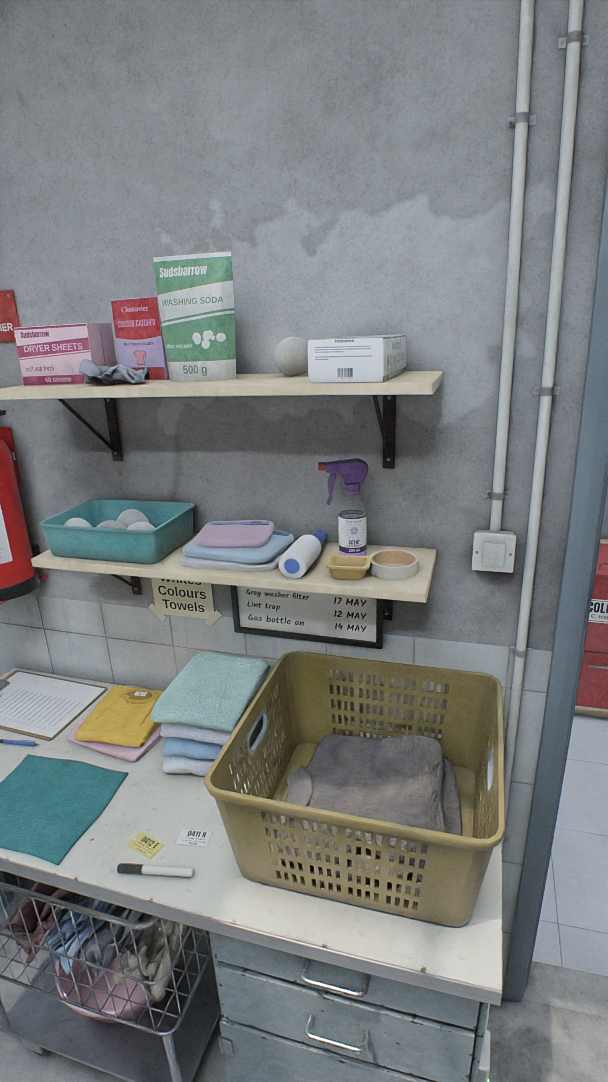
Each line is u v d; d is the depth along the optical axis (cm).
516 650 120.4
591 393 100.6
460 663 127.1
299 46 96.2
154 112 106.4
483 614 121.7
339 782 117.8
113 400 128.9
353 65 95.0
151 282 117.9
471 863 81.6
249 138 103.5
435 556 116.7
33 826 111.5
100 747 131.3
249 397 120.3
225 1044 110.4
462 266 100.9
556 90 88.4
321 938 89.1
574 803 222.0
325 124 99.3
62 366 111.5
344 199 102.6
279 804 86.8
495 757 96.8
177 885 98.9
